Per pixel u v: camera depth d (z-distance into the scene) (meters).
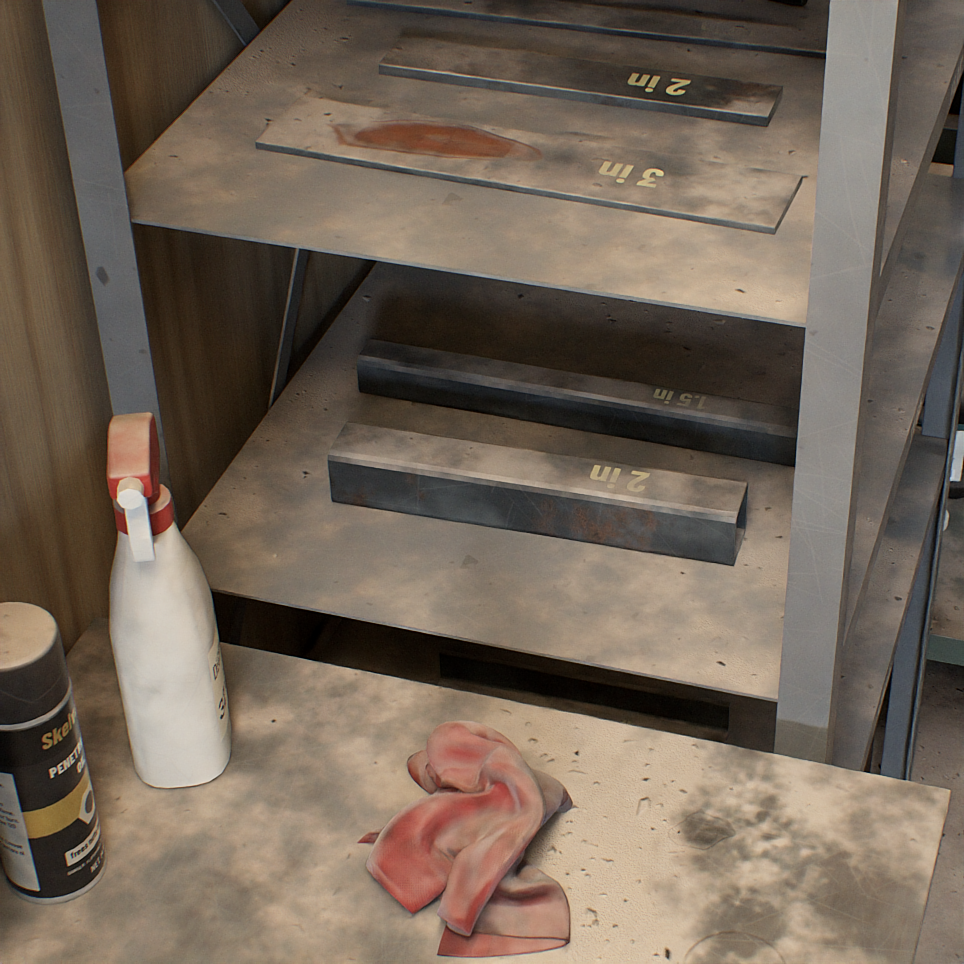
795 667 1.488
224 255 1.714
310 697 1.517
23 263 1.404
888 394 1.822
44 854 1.334
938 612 2.774
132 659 1.368
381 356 1.798
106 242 1.432
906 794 1.442
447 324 1.908
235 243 1.731
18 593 1.479
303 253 1.825
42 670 1.253
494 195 1.445
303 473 1.730
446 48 1.604
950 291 1.955
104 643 1.563
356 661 2.028
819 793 1.442
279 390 1.828
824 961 1.326
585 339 1.889
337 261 1.961
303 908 1.360
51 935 1.341
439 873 1.353
